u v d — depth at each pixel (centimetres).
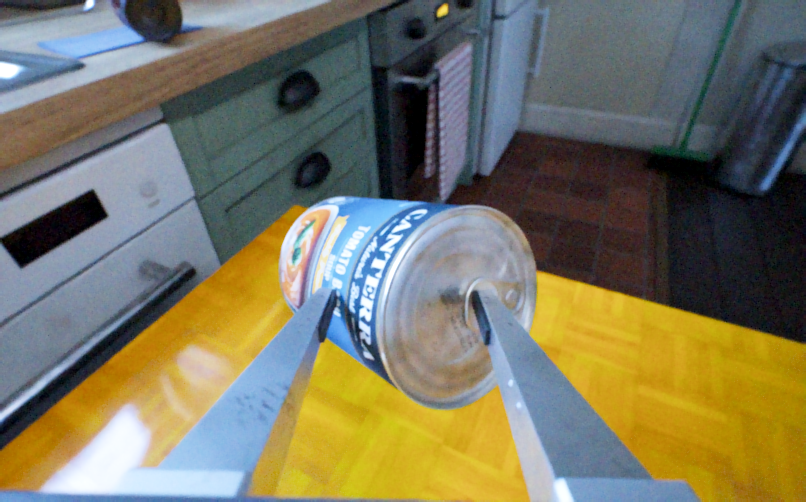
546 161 210.7
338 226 20.9
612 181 194.1
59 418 31.2
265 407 10.9
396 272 16.0
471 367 19.0
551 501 8.6
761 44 174.9
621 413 29.9
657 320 36.2
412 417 30.3
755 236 160.3
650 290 141.0
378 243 17.3
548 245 160.6
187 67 46.0
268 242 46.6
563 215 175.1
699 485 26.2
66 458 28.9
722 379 31.7
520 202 183.6
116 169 44.3
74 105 37.1
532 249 159.1
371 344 16.6
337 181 88.4
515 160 212.6
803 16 165.0
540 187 192.4
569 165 206.8
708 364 32.7
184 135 52.4
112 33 51.8
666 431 28.8
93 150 42.5
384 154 102.0
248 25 53.4
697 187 187.7
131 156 45.4
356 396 31.7
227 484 8.3
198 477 8.4
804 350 33.4
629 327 35.8
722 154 183.3
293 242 23.8
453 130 115.3
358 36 81.8
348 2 69.3
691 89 193.6
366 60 86.4
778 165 172.3
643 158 209.5
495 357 14.5
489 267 18.8
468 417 30.1
